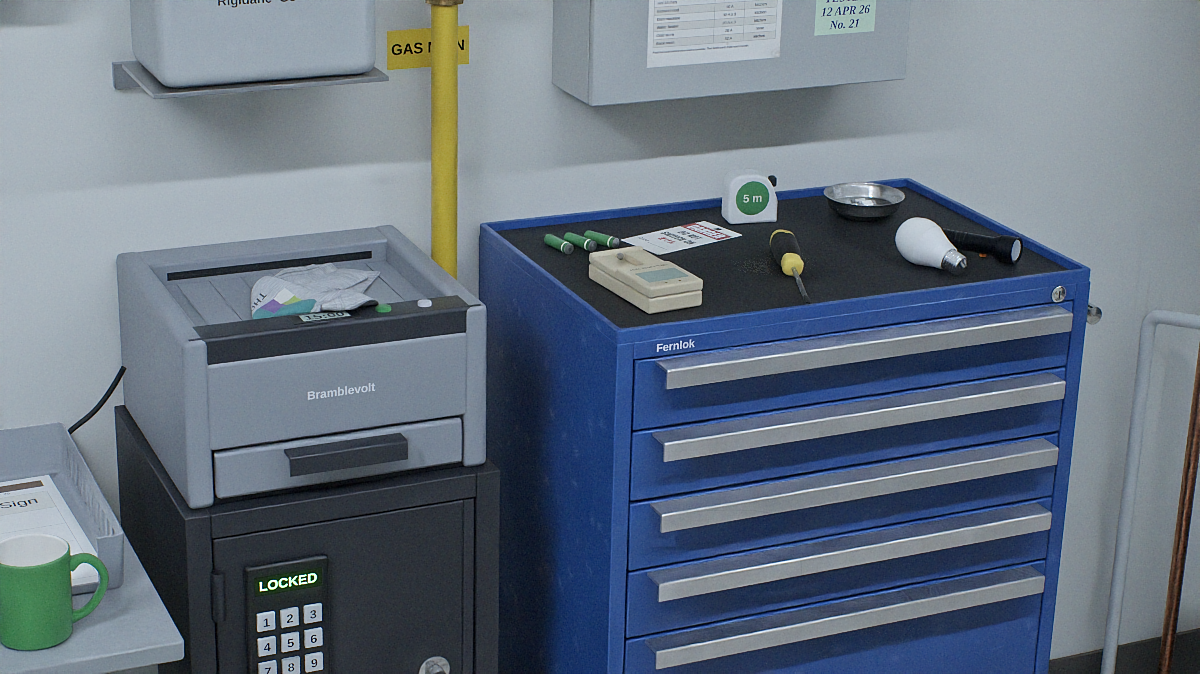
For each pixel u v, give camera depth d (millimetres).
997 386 2737
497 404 2895
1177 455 3537
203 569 2475
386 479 2560
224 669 2530
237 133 2703
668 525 2580
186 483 2459
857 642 2804
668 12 2745
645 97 2771
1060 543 2893
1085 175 3271
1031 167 3225
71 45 2583
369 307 2514
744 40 2803
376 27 2733
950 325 2675
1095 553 3533
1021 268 2789
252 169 2727
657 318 2577
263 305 2545
